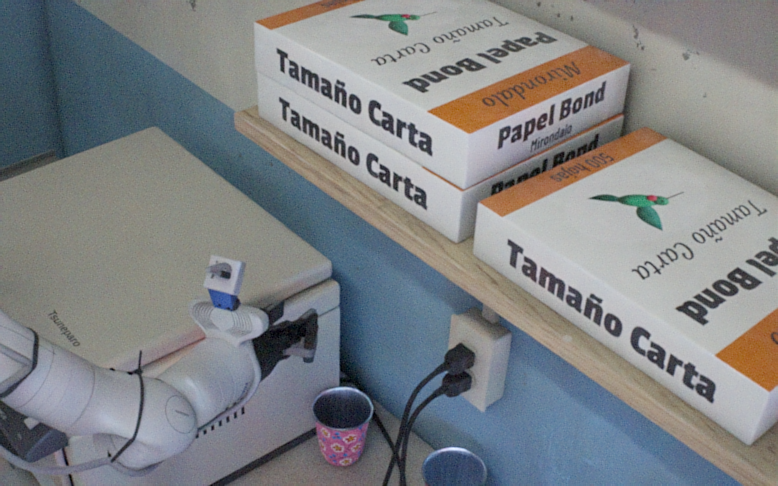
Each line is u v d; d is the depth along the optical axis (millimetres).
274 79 961
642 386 716
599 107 908
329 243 1480
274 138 979
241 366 1068
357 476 1413
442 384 1252
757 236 783
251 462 1404
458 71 878
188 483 1329
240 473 1395
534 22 975
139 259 1313
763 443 671
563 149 893
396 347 1445
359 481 1405
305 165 948
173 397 941
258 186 1582
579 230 780
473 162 810
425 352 1392
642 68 932
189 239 1354
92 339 1182
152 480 1277
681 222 795
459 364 1223
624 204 812
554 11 991
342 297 1508
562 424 1217
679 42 888
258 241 1356
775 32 807
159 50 1685
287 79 945
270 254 1334
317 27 943
